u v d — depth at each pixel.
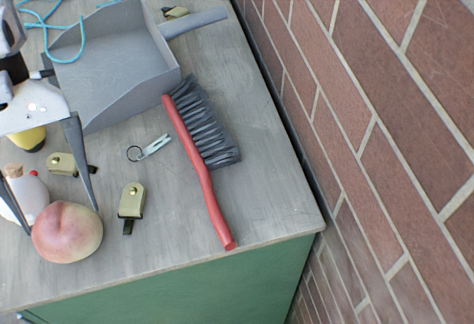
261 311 0.959
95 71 0.752
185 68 0.752
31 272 0.550
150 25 0.768
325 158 0.554
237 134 0.666
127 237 0.574
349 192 0.500
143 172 0.632
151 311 0.740
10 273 0.550
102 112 0.653
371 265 0.486
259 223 0.579
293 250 0.671
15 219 0.550
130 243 0.569
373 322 0.522
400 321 0.444
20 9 0.854
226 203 0.598
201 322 0.898
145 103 0.686
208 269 0.640
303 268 0.823
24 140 0.596
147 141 0.664
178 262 0.552
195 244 0.565
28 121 0.462
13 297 0.533
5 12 0.399
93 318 0.689
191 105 0.654
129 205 0.583
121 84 0.732
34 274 0.549
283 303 0.951
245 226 0.577
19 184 0.543
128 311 0.707
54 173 0.634
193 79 0.676
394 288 0.440
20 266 0.555
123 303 0.667
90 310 0.653
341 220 0.549
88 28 0.779
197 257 0.555
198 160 0.601
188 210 0.594
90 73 0.749
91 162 0.645
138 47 0.783
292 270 0.759
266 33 0.693
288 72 0.625
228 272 0.676
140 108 0.689
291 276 0.789
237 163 0.635
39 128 0.605
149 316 0.762
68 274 0.547
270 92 0.757
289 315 1.102
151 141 0.663
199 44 0.786
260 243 0.566
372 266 0.484
